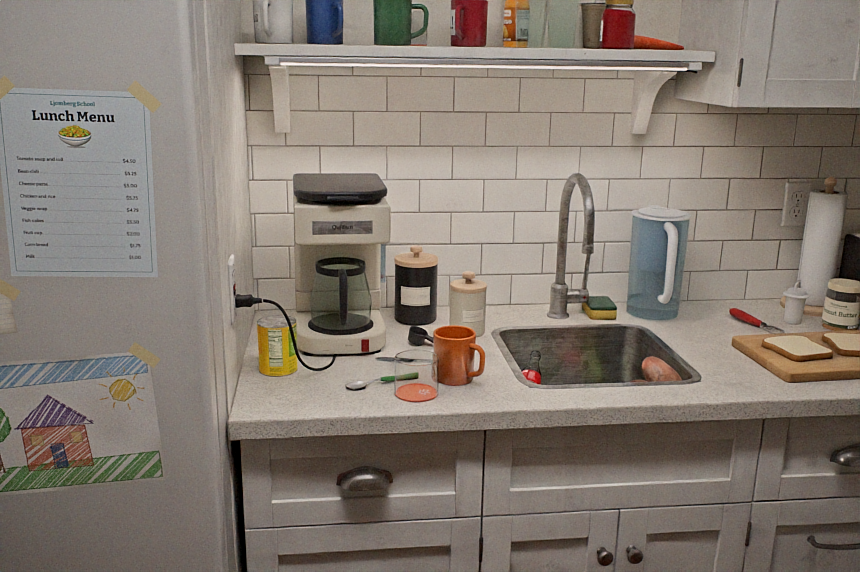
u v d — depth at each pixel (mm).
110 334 1222
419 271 1889
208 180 1283
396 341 1827
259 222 1960
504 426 1499
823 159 2089
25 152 1136
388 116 1928
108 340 1224
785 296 2155
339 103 1906
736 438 1596
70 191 1157
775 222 2121
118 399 1250
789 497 1649
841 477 1651
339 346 1720
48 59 1107
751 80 1687
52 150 1139
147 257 1196
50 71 1112
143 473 1288
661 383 1620
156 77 1130
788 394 1582
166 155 1160
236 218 1640
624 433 1563
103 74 1121
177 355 1243
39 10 1089
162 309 1221
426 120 1941
